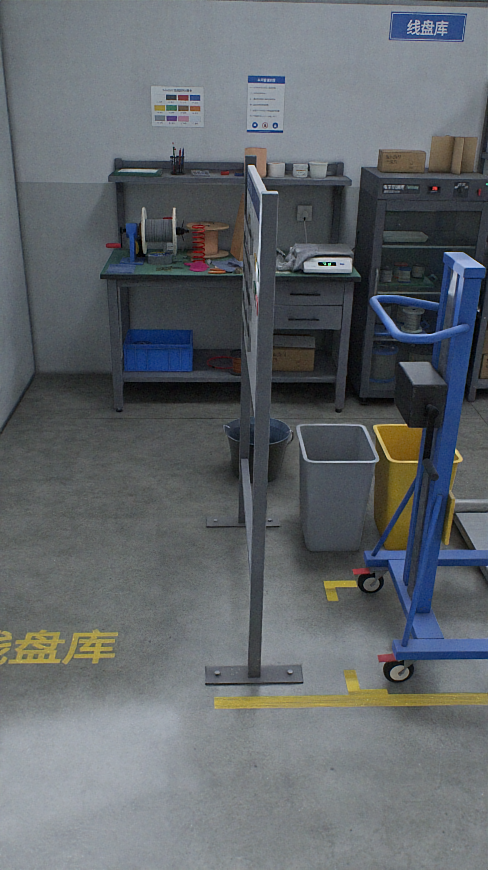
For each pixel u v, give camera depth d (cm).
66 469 374.5
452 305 215.0
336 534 309.6
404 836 196.5
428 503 238.1
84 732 225.4
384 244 416.2
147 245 459.6
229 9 407.6
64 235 455.0
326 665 253.1
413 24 414.1
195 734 225.5
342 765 216.4
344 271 406.9
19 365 449.5
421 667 253.2
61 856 189.6
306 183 422.7
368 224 421.8
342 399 440.7
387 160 412.8
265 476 214.2
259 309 193.4
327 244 432.2
